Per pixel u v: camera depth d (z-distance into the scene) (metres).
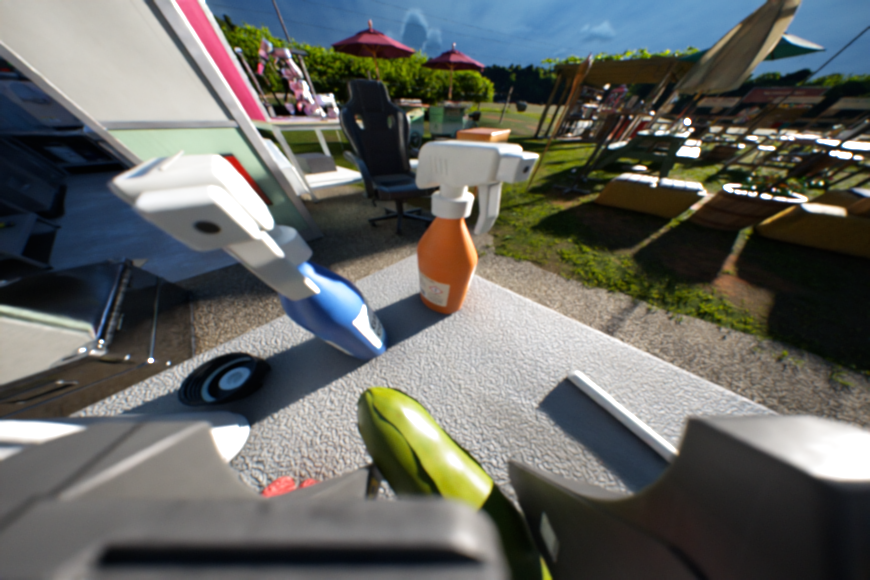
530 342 0.270
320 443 0.184
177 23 0.758
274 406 0.205
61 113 2.619
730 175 4.136
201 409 0.202
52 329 0.651
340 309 0.139
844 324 1.150
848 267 1.606
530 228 2.002
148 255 1.484
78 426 0.101
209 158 0.072
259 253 0.072
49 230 1.726
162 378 0.223
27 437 0.086
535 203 2.536
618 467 0.176
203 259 1.463
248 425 0.189
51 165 2.897
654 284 1.381
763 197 1.760
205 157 0.075
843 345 1.041
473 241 1.770
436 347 0.261
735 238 1.947
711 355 0.975
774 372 0.917
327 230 1.859
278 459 0.175
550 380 0.232
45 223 1.701
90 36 0.679
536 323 0.295
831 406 0.813
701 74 2.986
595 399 0.211
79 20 0.654
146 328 0.804
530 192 2.909
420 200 2.538
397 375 0.232
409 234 1.839
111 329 0.679
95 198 2.305
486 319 0.298
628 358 0.256
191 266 1.398
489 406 0.210
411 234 1.840
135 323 0.780
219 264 1.423
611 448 0.186
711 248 1.785
